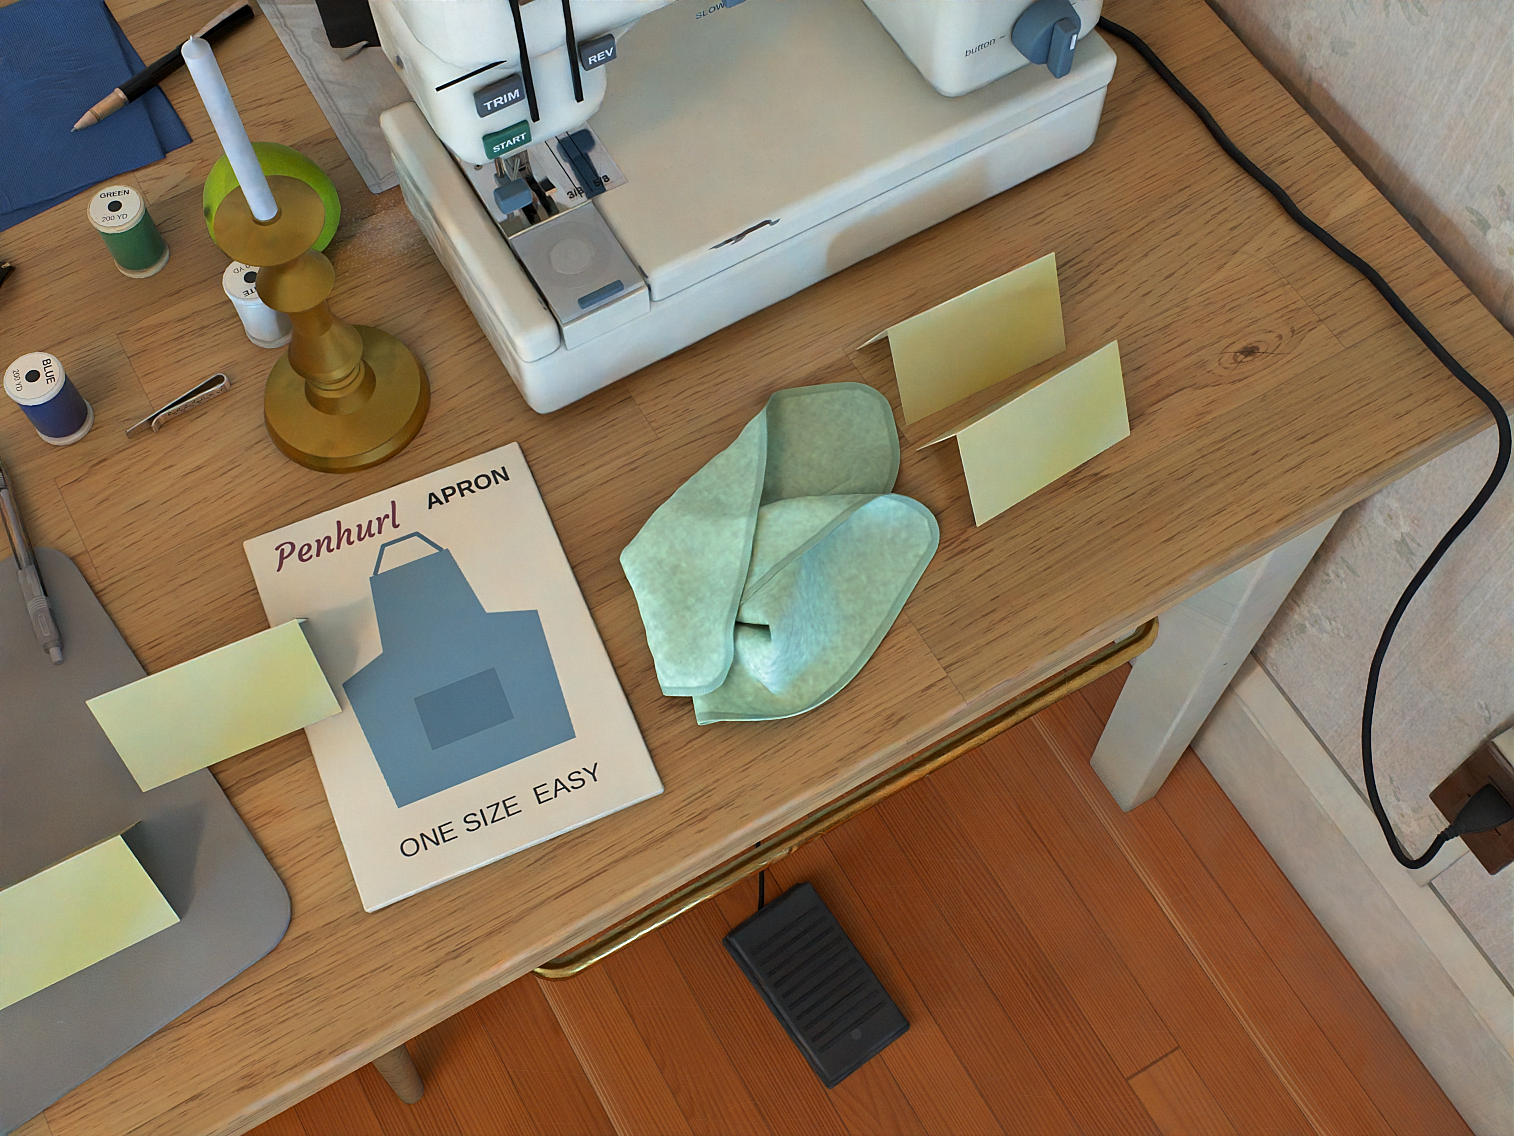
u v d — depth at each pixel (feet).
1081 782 5.257
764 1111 4.844
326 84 3.337
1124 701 4.749
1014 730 5.331
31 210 3.212
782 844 2.928
